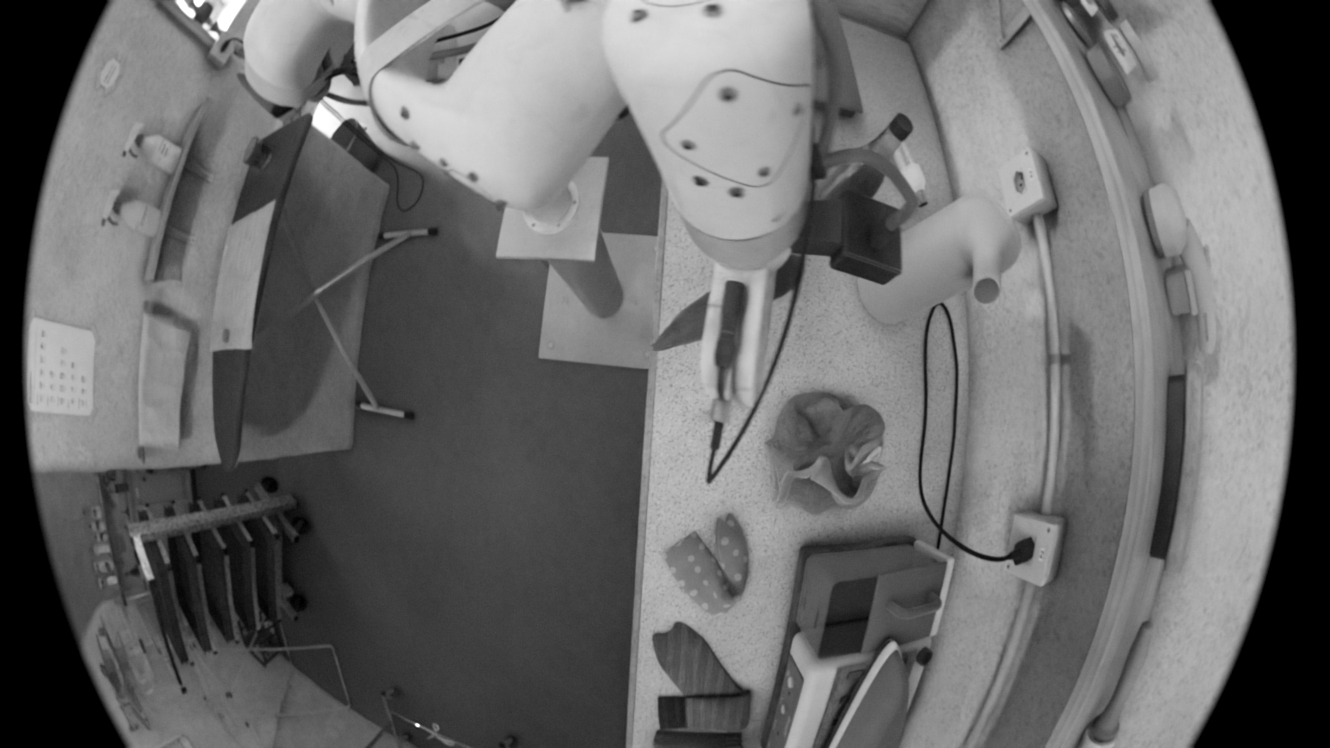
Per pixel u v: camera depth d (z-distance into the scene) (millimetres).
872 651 376
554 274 1457
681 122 106
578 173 728
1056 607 239
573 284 1010
